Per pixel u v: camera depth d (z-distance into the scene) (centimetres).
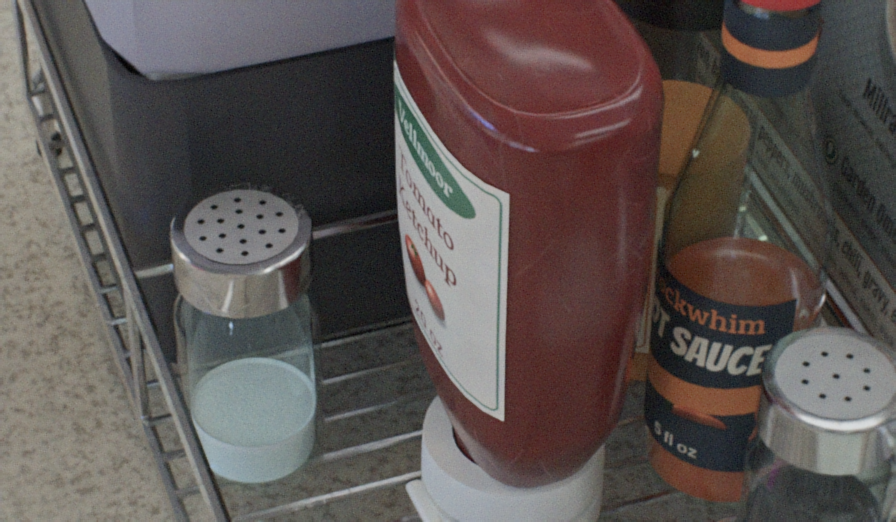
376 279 72.6
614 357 60.6
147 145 66.8
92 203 76.5
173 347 71.9
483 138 55.7
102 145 70.9
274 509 68.9
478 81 56.8
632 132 55.6
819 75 73.2
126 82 65.6
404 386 78.3
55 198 85.4
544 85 56.7
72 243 83.6
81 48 70.8
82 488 74.6
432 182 59.0
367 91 67.8
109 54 66.4
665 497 69.5
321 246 71.0
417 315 64.2
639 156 56.3
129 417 77.0
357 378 78.5
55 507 74.0
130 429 76.6
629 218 57.4
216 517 61.1
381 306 73.4
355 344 79.8
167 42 64.7
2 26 93.5
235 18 64.6
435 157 58.3
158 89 65.4
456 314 60.4
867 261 71.6
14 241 83.6
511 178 55.8
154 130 66.3
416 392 72.6
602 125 55.3
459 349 61.3
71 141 73.1
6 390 77.9
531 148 55.1
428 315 62.9
